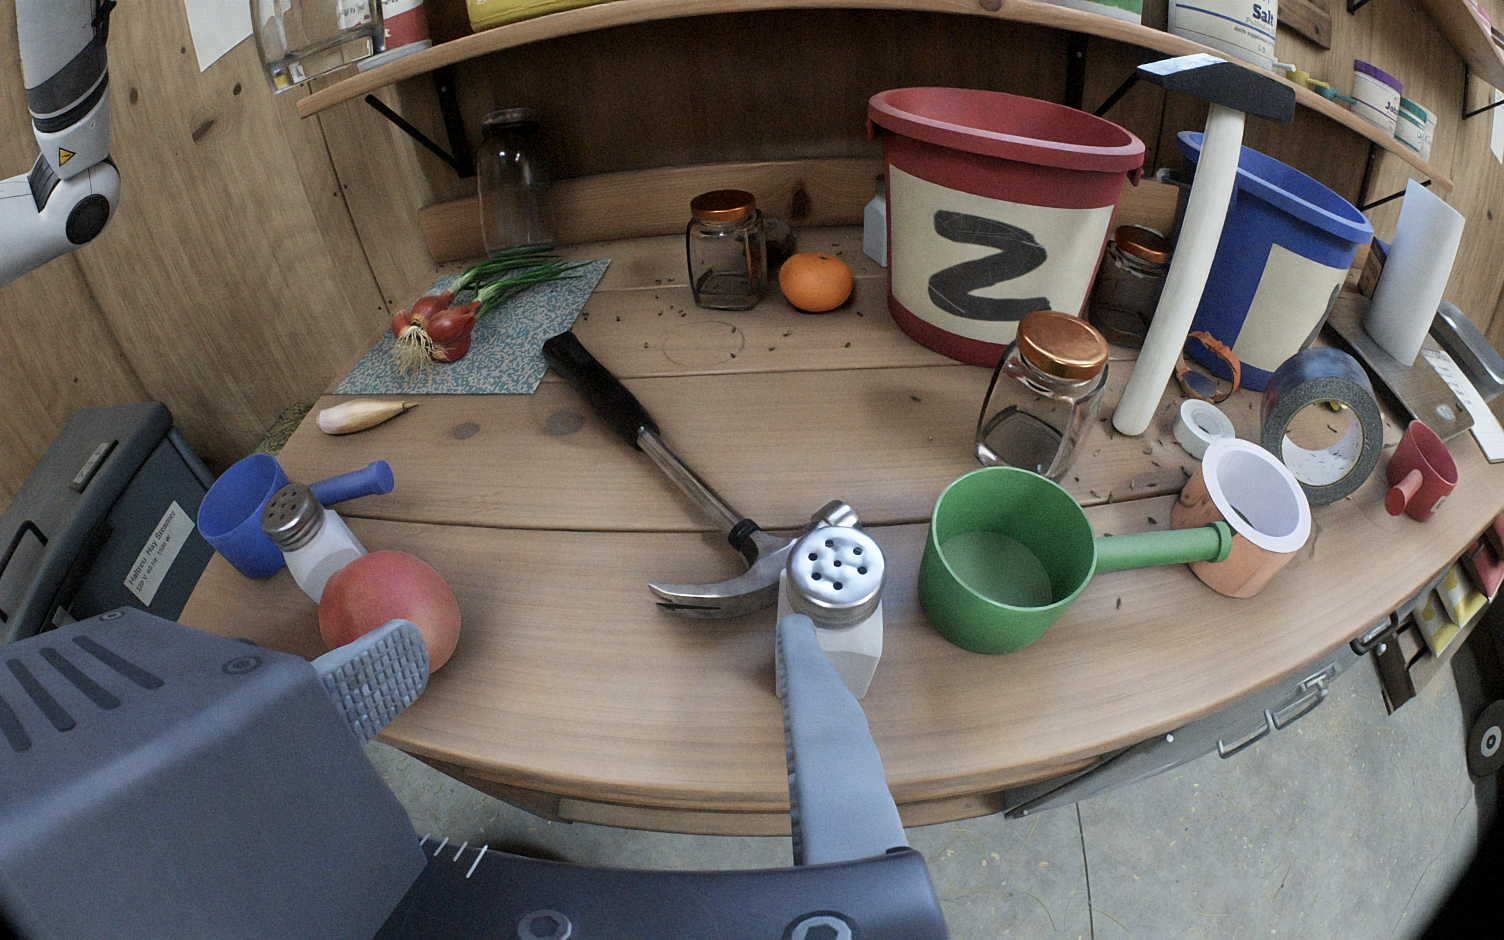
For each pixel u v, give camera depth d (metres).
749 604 0.280
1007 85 0.553
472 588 0.313
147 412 0.619
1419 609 0.499
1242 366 0.361
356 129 0.618
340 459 0.420
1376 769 0.376
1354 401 0.201
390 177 0.669
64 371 0.700
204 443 1.118
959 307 0.410
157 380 0.972
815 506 0.344
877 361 0.454
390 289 0.793
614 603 0.301
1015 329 0.399
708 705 0.249
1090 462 0.339
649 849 0.815
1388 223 0.488
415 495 0.380
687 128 0.629
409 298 0.661
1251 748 0.660
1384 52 0.283
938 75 0.559
